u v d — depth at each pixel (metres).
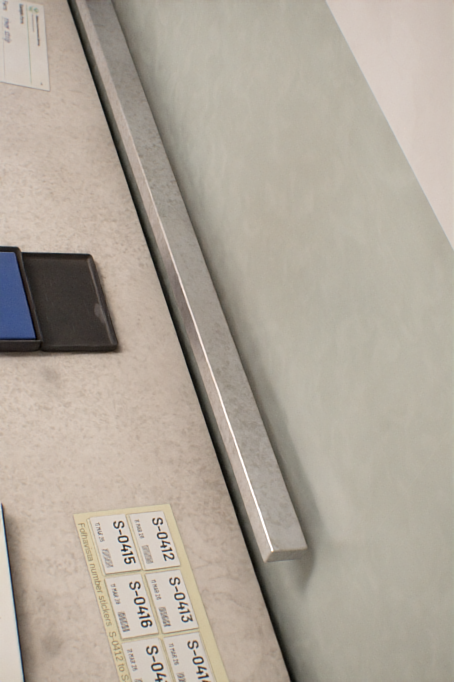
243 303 1.029
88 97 1.298
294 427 0.952
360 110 0.865
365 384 0.861
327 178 0.906
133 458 1.019
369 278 0.856
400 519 0.824
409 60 0.811
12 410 1.005
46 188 1.187
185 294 1.037
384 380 0.840
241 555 0.996
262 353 0.999
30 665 0.871
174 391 1.081
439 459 0.784
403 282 0.819
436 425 0.787
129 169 1.256
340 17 0.888
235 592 0.971
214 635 0.940
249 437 0.961
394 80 0.827
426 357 0.796
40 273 1.109
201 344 1.007
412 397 0.810
